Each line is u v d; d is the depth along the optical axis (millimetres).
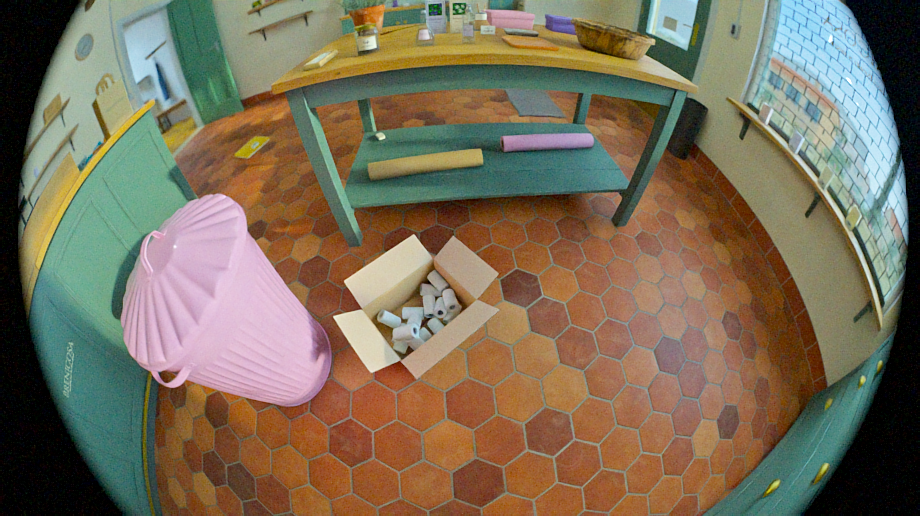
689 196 1424
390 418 730
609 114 2144
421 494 560
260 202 1423
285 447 608
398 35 880
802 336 626
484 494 561
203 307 322
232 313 398
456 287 946
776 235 959
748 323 814
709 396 652
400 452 654
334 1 2093
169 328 275
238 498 399
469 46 676
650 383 751
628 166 1605
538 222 1280
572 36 943
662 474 502
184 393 626
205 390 671
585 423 695
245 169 1691
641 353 834
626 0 1951
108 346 334
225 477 443
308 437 650
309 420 693
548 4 2330
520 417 731
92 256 338
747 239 1167
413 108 2134
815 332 519
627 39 652
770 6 467
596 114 2118
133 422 296
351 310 988
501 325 953
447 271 932
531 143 1282
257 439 601
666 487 459
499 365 855
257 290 492
